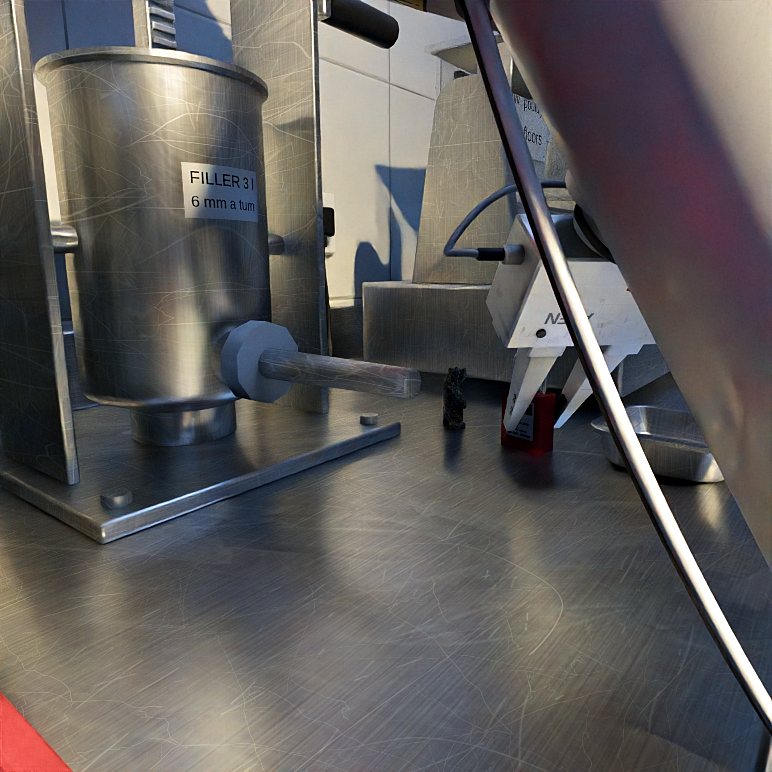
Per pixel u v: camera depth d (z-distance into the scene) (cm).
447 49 70.8
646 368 62.8
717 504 36.1
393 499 37.1
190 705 19.9
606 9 11.7
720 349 13.3
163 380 40.1
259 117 43.0
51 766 11.4
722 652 16.1
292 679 21.1
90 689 20.7
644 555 29.9
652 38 11.4
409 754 17.9
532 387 41.7
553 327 35.3
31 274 34.7
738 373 13.2
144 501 34.0
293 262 52.4
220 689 20.6
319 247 50.4
